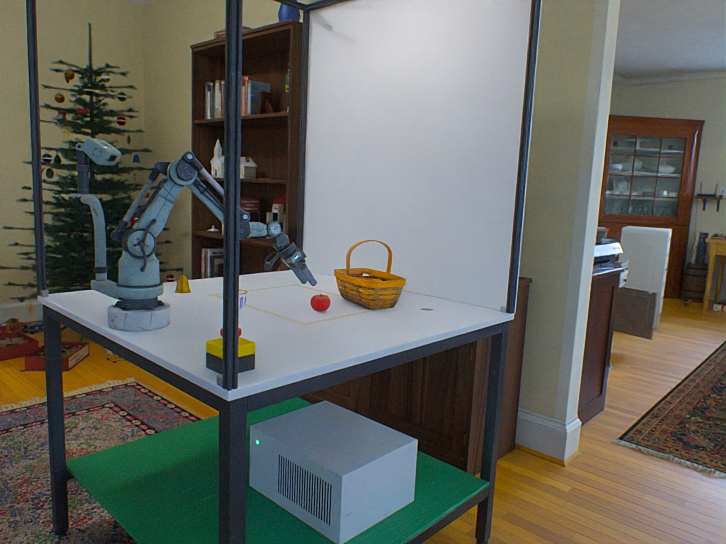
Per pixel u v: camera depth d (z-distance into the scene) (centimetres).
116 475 168.5
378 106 200.2
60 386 168.0
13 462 216.1
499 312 169.5
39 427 247.1
